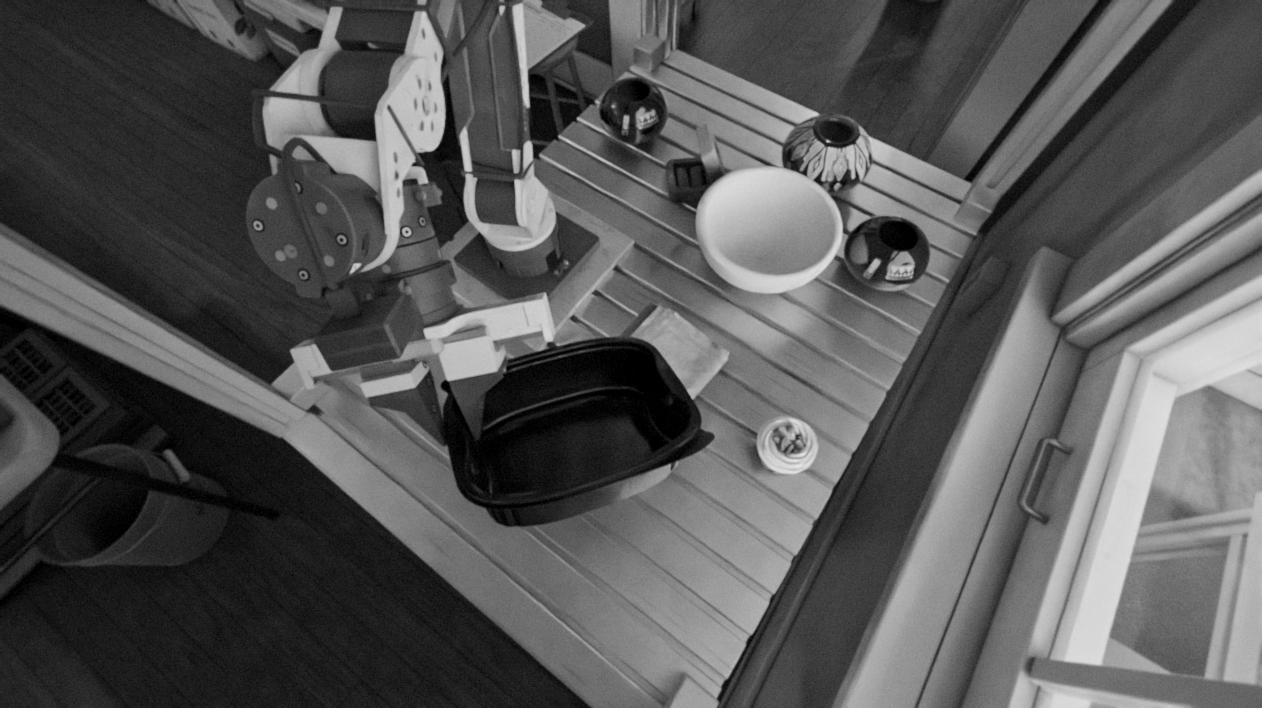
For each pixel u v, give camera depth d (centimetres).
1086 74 59.7
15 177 190.1
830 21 219.5
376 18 34.3
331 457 63.8
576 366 50.6
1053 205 108.3
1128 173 81.3
